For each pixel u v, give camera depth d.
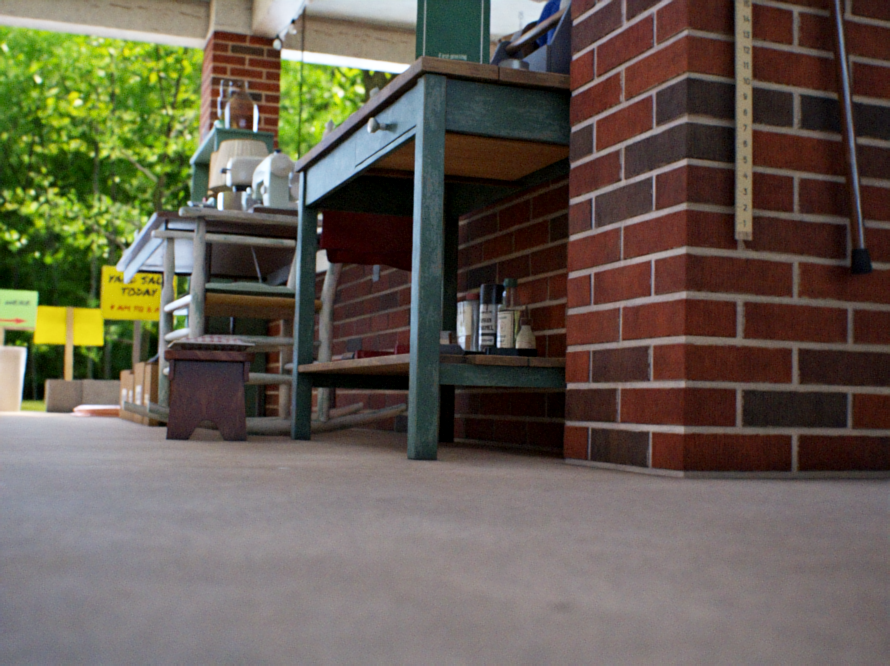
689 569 0.744
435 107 2.198
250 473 1.620
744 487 1.580
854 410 1.897
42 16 6.785
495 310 2.810
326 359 3.501
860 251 1.863
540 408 2.796
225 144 4.976
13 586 0.606
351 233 3.289
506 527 0.981
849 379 1.896
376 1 7.042
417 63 2.202
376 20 7.394
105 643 0.473
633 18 2.001
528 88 2.282
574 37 2.214
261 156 4.974
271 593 0.611
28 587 0.605
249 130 5.986
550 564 0.754
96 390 6.555
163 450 2.259
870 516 1.163
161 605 0.565
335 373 3.181
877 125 1.945
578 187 2.169
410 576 0.686
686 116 1.824
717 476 1.805
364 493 1.314
